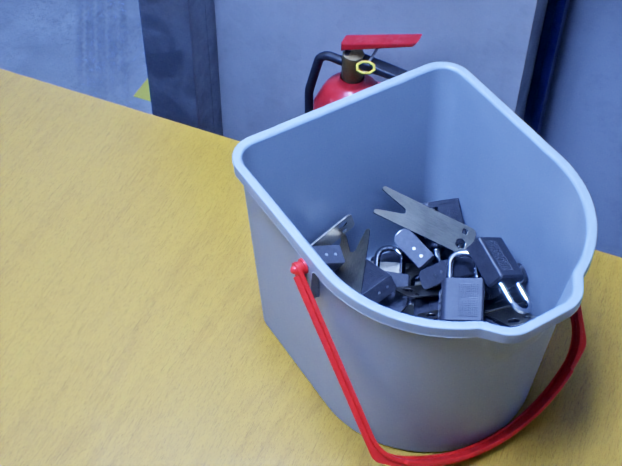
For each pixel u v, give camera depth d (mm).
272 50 1806
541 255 1266
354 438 1261
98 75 2766
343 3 1680
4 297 1388
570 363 1275
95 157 1551
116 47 2837
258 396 1296
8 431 1262
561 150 1910
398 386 1147
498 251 1272
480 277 1319
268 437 1261
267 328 1360
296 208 1296
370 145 1300
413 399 1159
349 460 1242
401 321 1043
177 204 1494
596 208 1972
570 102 1831
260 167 1225
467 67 1672
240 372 1318
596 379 1316
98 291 1396
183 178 1526
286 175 1255
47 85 1648
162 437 1259
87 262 1426
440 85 1299
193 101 1841
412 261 1325
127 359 1329
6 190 1508
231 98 1924
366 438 1171
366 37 1601
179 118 1885
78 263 1425
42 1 2958
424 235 1349
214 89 1895
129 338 1349
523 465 1240
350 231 1374
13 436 1258
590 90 1798
